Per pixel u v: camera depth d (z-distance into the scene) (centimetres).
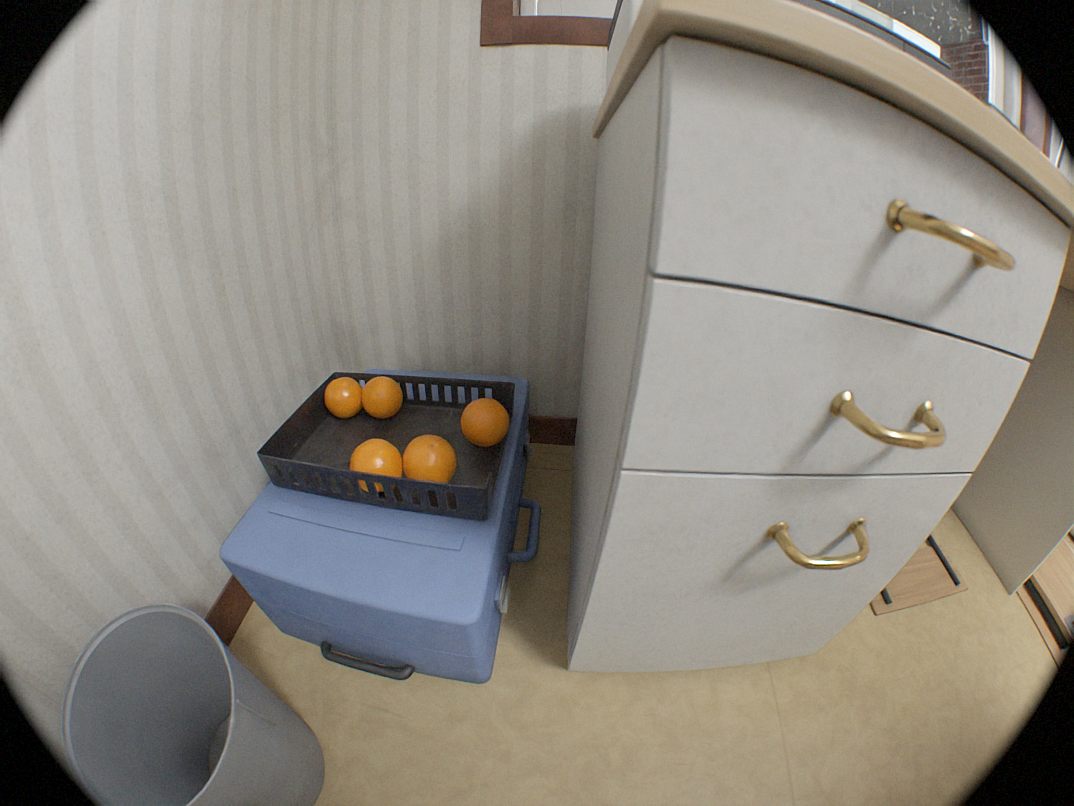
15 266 14.9
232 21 30.4
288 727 29.8
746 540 28.9
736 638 38.9
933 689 33.1
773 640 39.5
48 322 20.2
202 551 44.7
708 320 20.0
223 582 48.4
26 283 16.7
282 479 52.4
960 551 56.5
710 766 35.0
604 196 46.7
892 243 15.6
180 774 21.7
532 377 90.2
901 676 38.0
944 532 62.8
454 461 51.7
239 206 47.4
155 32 20.0
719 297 19.3
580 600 41.2
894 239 15.5
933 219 12.1
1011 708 20.9
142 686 24.3
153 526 35.8
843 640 47.7
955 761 20.2
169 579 37.2
